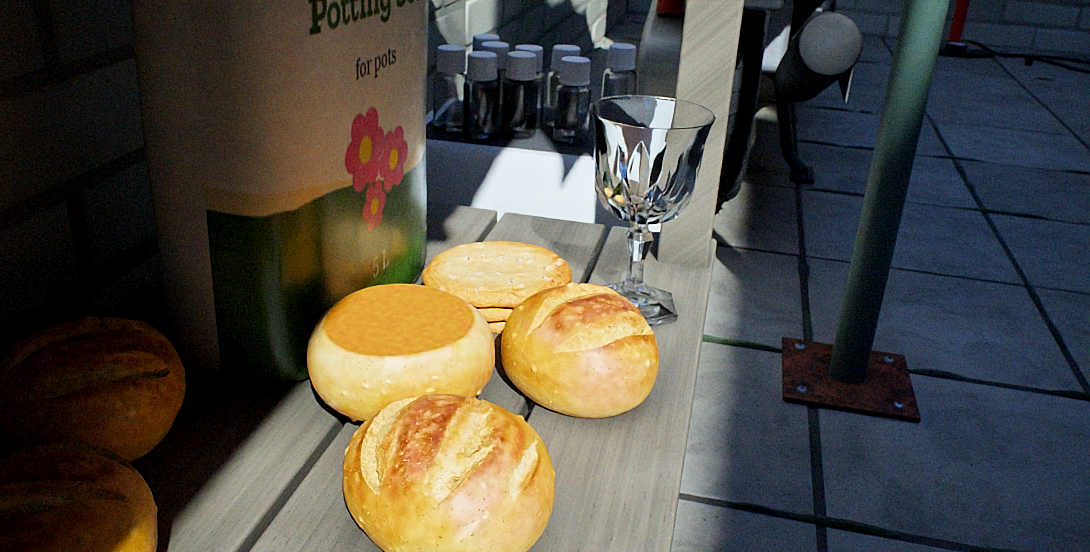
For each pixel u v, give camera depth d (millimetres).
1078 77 2692
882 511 849
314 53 541
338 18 558
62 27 600
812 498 862
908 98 910
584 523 502
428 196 1046
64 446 453
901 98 913
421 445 459
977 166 1836
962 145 1972
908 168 942
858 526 821
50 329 540
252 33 509
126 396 507
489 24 1580
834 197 1622
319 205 578
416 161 710
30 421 492
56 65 602
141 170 703
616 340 578
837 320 1192
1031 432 982
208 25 515
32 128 587
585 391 572
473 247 756
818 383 1035
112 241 681
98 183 657
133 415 507
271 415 577
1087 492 892
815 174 1734
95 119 644
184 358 611
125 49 667
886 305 1241
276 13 511
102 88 647
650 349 593
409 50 662
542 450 483
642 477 541
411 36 662
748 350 1109
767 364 1081
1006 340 1169
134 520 420
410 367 535
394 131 661
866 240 977
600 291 642
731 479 880
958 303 1259
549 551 481
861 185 1691
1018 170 1828
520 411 600
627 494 526
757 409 992
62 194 624
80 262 651
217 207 556
